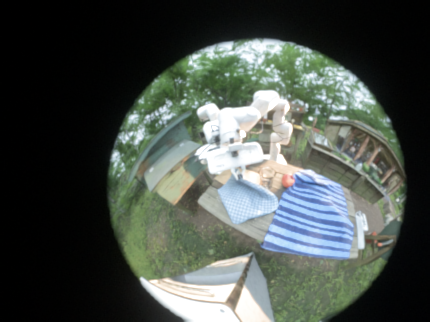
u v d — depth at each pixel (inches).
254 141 70.27
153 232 23.10
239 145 6.56
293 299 10.01
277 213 10.92
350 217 8.64
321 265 18.99
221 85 117.99
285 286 16.06
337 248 5.84
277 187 14.18
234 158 9.29
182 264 18.24
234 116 6.93
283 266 22.92
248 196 12.01
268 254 27.21
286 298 11.23
